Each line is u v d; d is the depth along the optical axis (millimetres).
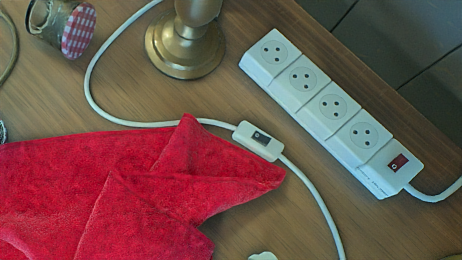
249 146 543
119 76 578
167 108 567
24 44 590
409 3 614
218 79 576
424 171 545
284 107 560
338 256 520
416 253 520
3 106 568
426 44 635
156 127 560
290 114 560
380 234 526
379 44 697
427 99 694
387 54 697
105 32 594
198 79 576
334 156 547
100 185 537
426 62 654
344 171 545
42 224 511
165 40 564
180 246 488
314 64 544
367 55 729
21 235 491
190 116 538
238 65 581
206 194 515
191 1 474
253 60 547
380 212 533
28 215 523
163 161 526
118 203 504
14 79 577
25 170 542
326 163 548
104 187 510
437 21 600
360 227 528
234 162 544
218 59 573
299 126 560
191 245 491
